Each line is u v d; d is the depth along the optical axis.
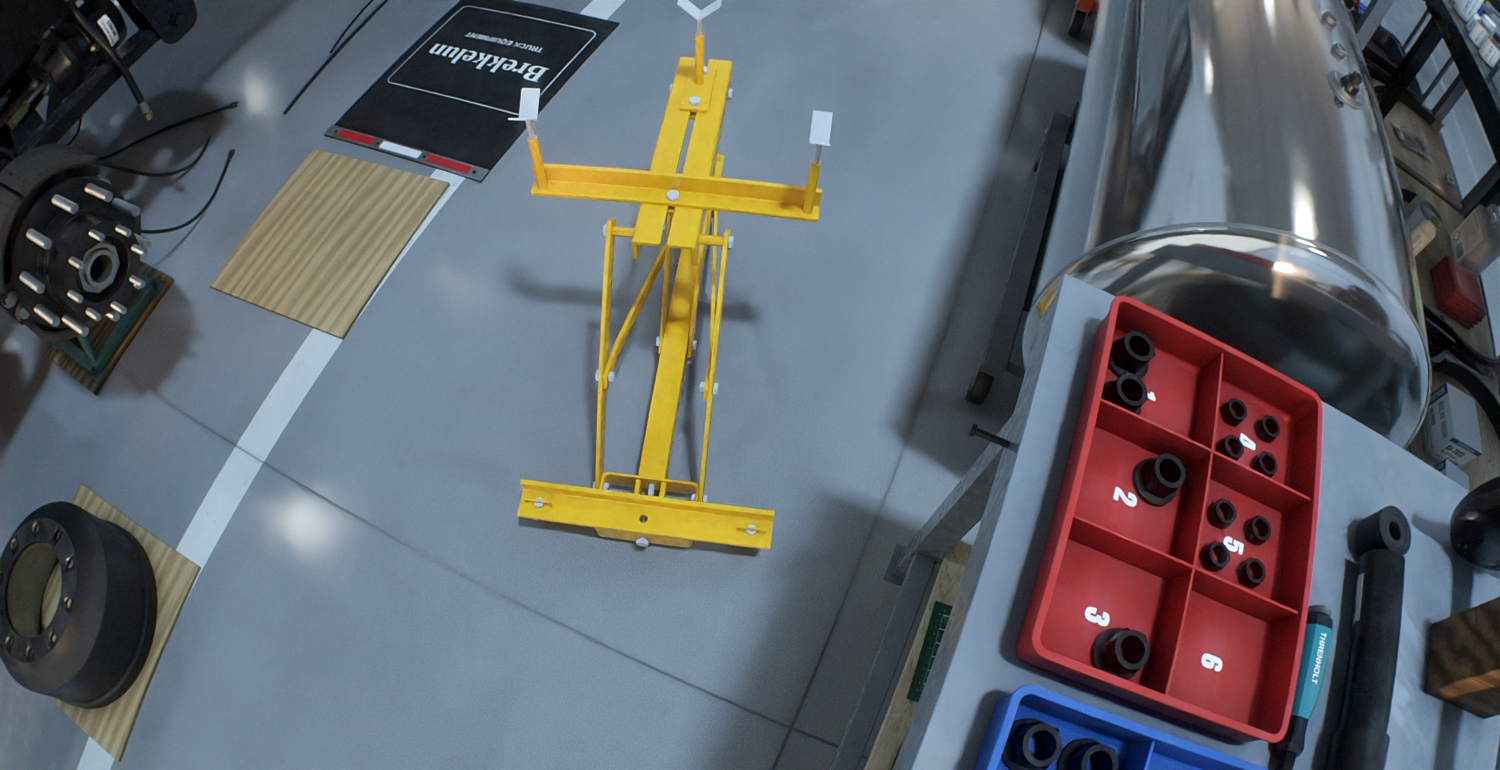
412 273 1.795
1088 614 0.595
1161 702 0.521
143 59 2.227
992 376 1.625
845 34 2.236
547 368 1.699
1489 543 0.579
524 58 2.132
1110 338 0.651
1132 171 0.948
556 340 1.729
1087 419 0.620
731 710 1.418
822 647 1.475
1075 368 0.695
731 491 1.599
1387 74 2.257
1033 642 0.539
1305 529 0.593
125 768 1.255
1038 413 0.673
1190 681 0.572
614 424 1.650
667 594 1.506
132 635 1.308
